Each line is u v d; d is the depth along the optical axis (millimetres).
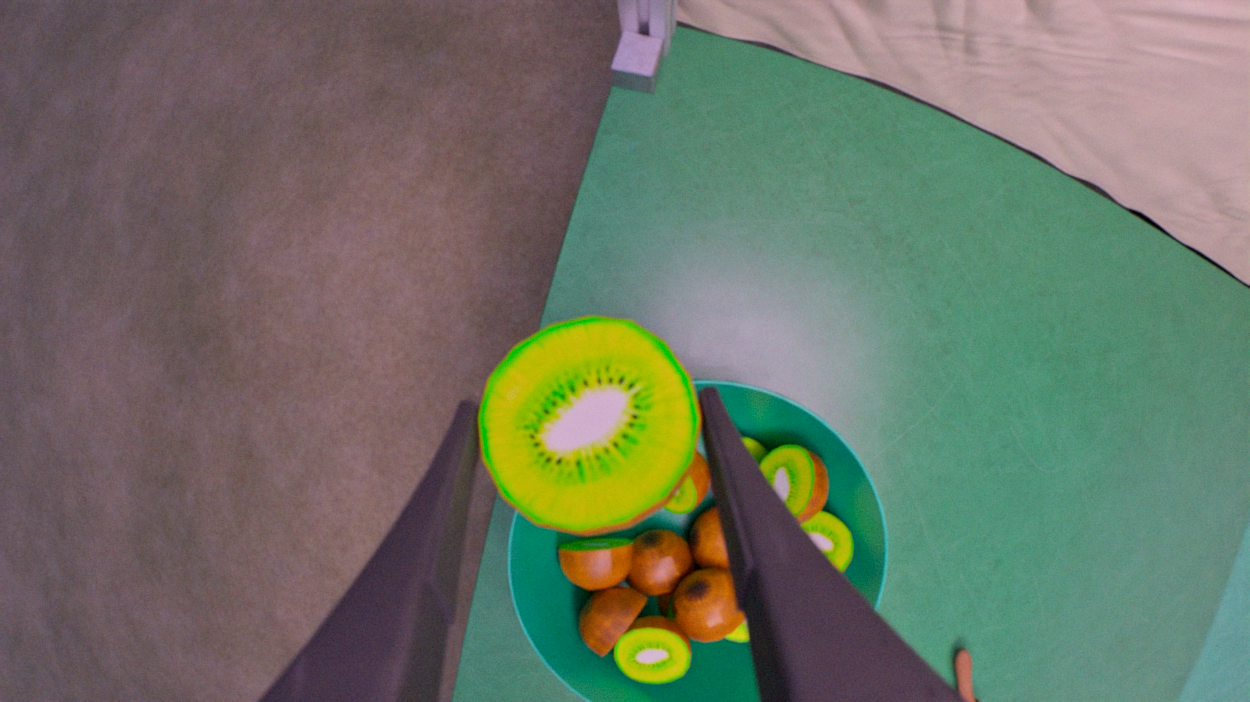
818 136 446
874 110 442
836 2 346
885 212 443
